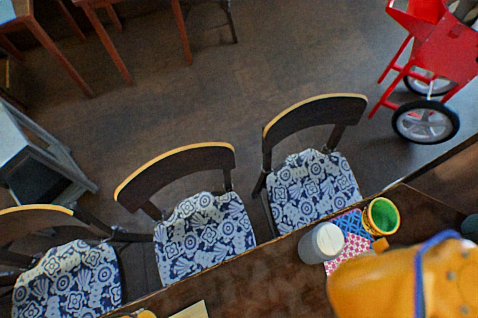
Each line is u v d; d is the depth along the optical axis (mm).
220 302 712
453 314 215
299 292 721
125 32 2250
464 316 212
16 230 865
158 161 842
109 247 1042
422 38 1361
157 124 1963
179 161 891
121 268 1054
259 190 1500
